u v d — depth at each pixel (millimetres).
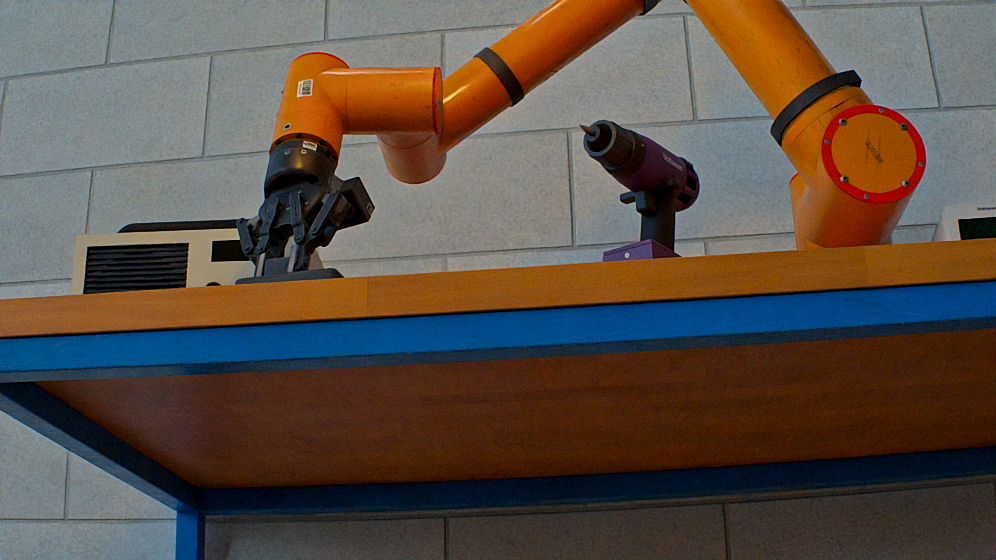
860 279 1153
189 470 1779
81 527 1938
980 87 2034
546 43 1623
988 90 2030
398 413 1507
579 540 1854
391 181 2085
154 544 1917
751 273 1166
